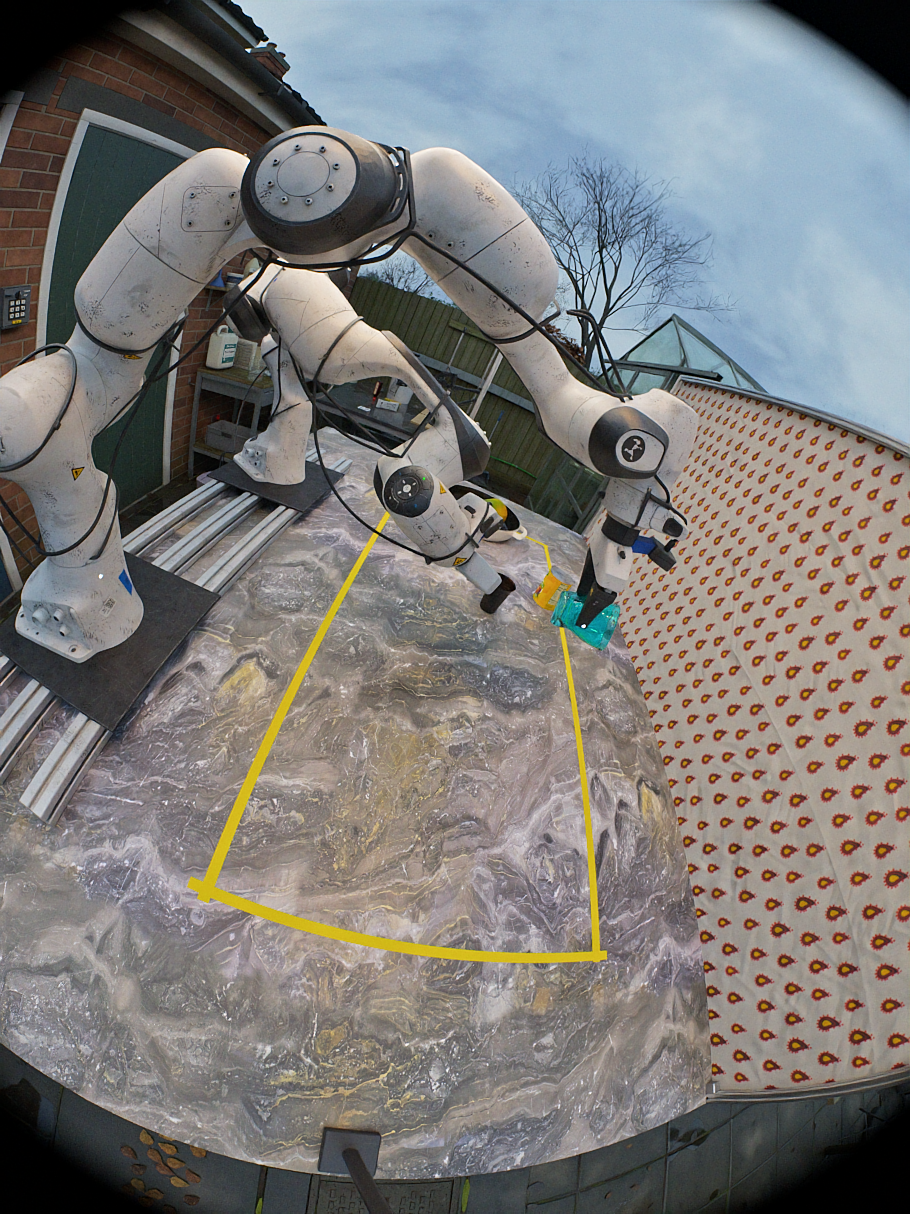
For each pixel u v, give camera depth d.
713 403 0.982
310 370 0.439
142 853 0.291
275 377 0.746
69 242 0.556
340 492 1.088
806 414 0.593
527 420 4.257
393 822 0.467
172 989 0.198
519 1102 0.201
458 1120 0.173
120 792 0.325
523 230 0.216
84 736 0.316
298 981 0.267
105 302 0.168
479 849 0.480
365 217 0.172
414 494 0.458
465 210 0.197
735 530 0.787
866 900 0.222
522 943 0.385
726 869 0.477
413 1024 0.267
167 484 2.128
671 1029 0.295
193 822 0.351
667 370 2.046
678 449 0.397
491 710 0.696
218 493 0.817
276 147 0.113
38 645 0.341
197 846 0.333
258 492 0.837
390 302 3.486
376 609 0.776
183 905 0.275
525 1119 0.180
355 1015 0.257
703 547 0.892
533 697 0.766
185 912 0.270
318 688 0.581
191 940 0.250
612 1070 0.242
